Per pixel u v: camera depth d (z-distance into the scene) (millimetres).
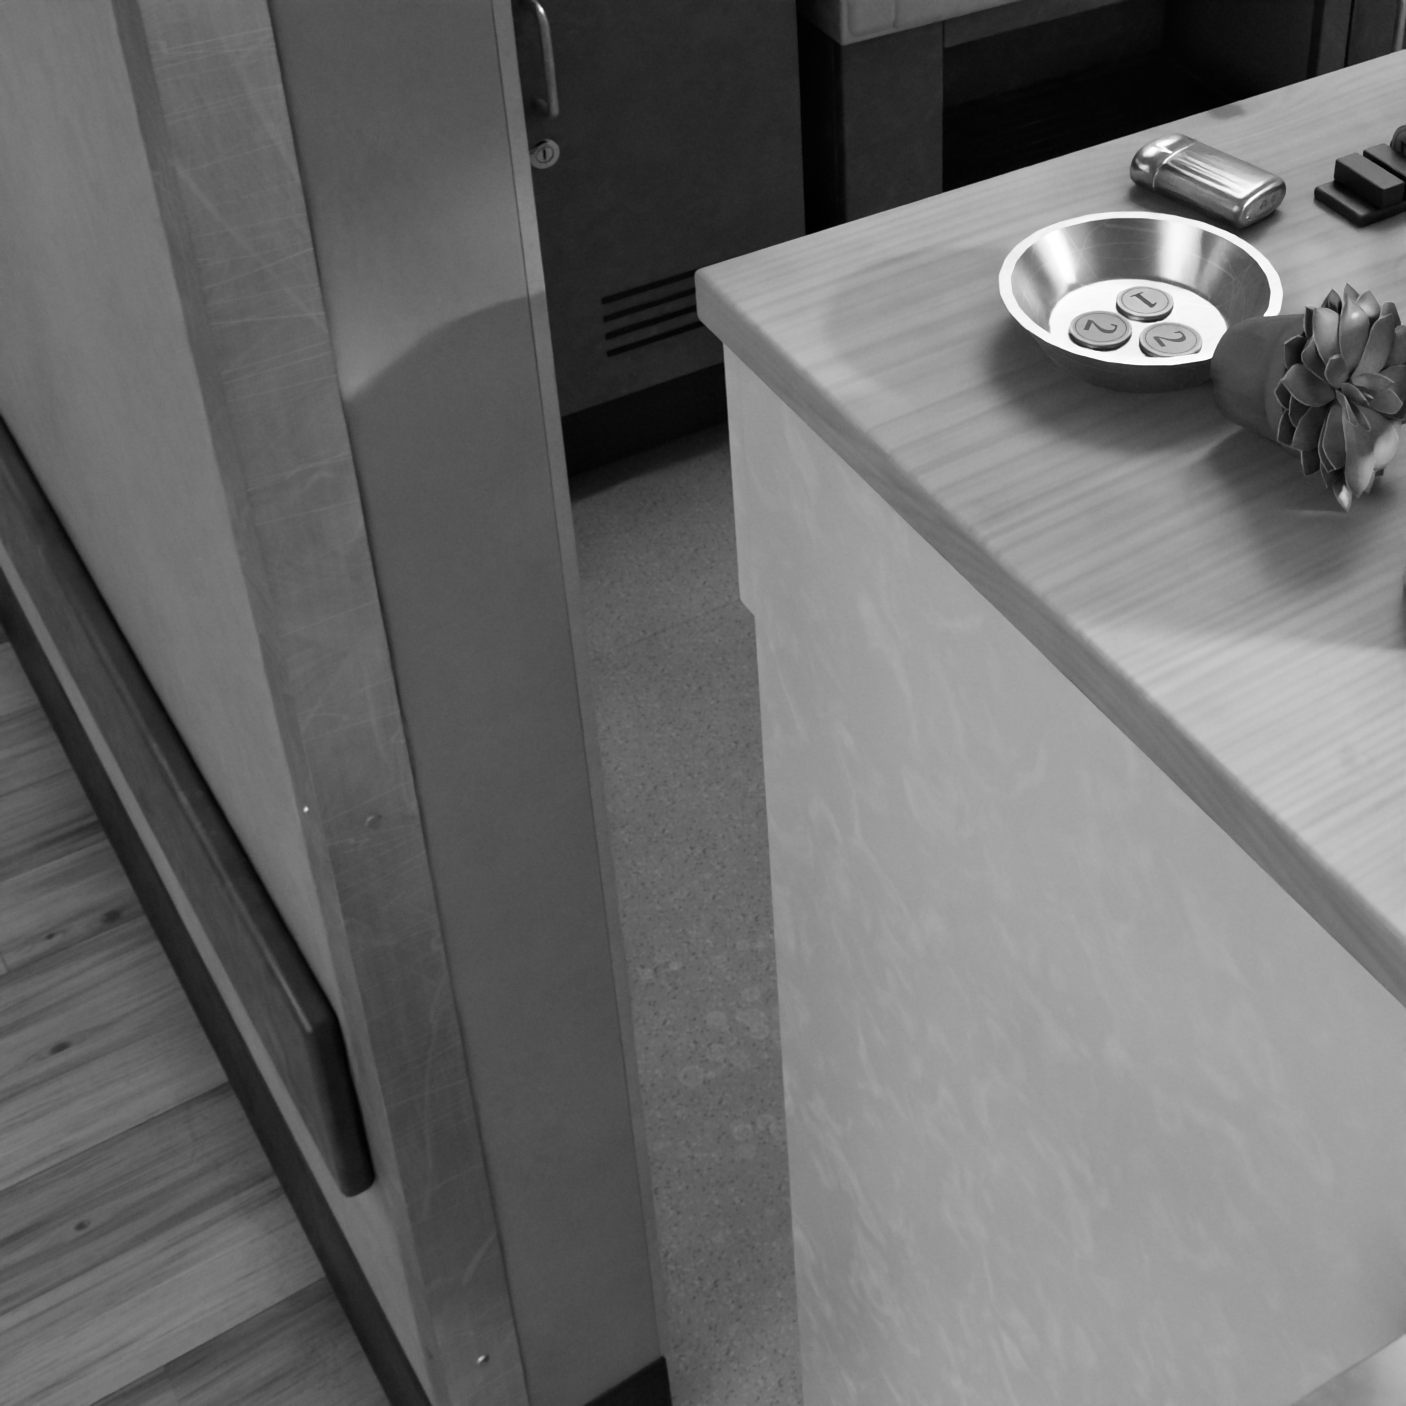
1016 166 2419
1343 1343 707
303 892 1049
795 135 2080
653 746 1859
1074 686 715
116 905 1670
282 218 794
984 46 2509
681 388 2196
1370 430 747
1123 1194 810
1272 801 627
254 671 963
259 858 1134
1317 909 617
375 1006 1010
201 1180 1481
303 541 865
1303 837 617
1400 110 1005
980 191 909
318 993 1094
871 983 956
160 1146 1500
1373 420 749
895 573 801
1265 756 643
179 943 1571
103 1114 1517
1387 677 676
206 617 1025
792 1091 1097
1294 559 721
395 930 996
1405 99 1015
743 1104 1568
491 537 927
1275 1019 677
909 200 2187
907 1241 1026
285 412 833
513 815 1012
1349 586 712
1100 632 683
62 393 1186
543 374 905
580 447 2147
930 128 2160
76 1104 1522
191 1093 1537
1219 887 679
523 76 1858
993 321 827
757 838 1782
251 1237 1449
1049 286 833
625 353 2070
